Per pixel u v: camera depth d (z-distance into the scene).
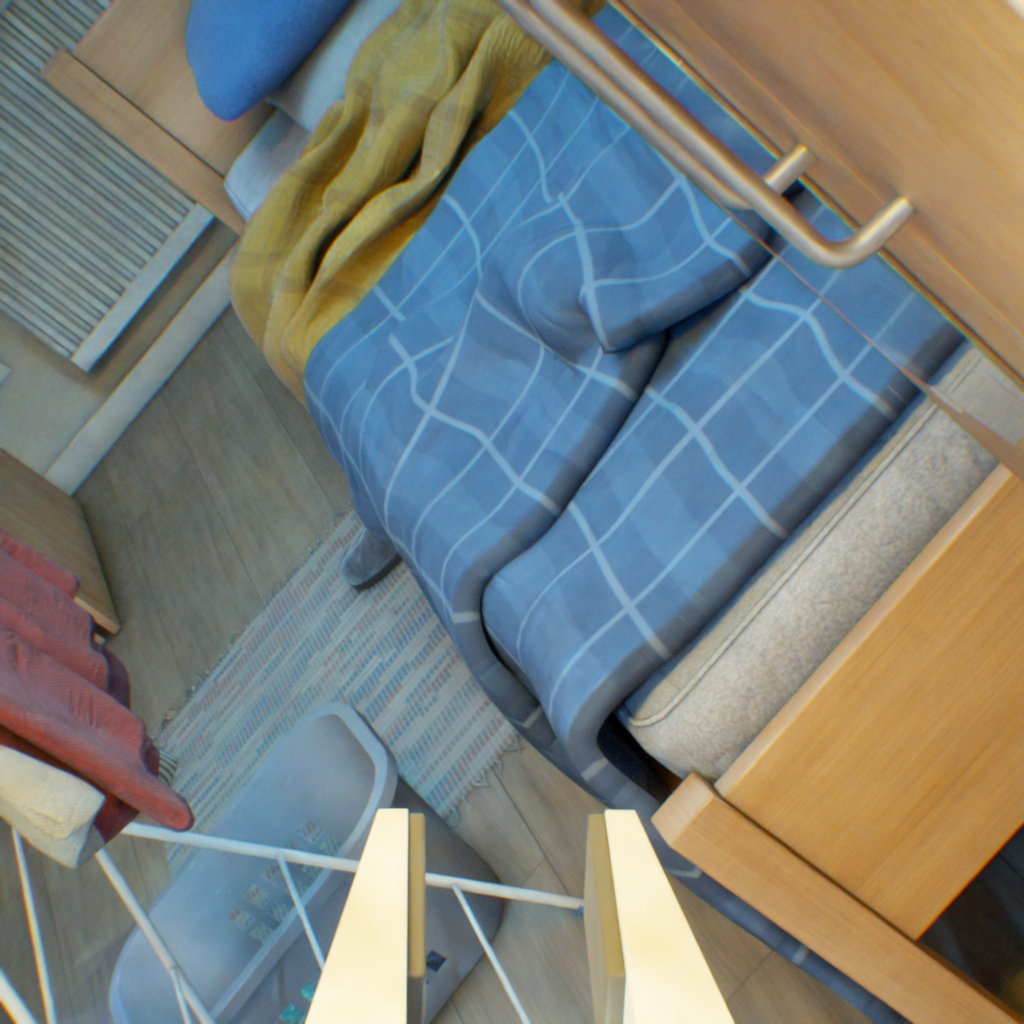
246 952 2.962
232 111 3.110
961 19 0.513
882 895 1.846
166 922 2.933
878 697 1.775
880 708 1.779
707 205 2.054
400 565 3.583
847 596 1.767
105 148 4.685
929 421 1.740
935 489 1.752
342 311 2.708
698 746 1.787
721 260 1.972
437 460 2.165
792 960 1.900
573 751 1.788
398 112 2.727
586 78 0.887
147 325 4.941
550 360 2.110
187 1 3.412
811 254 0.835
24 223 4.692
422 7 2.967
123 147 4.688
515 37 2.627
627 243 2.074
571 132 2.388
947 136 0.656
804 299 1.886
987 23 0.498
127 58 3.421
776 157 0.991
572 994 2.621
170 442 4.735
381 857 0.264
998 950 2.158
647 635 1.767
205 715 3.816
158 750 2.008
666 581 1.799
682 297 1.968
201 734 3.787
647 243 2.074
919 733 1.797
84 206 4.710
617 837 0.270
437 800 3.089
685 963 0.247
